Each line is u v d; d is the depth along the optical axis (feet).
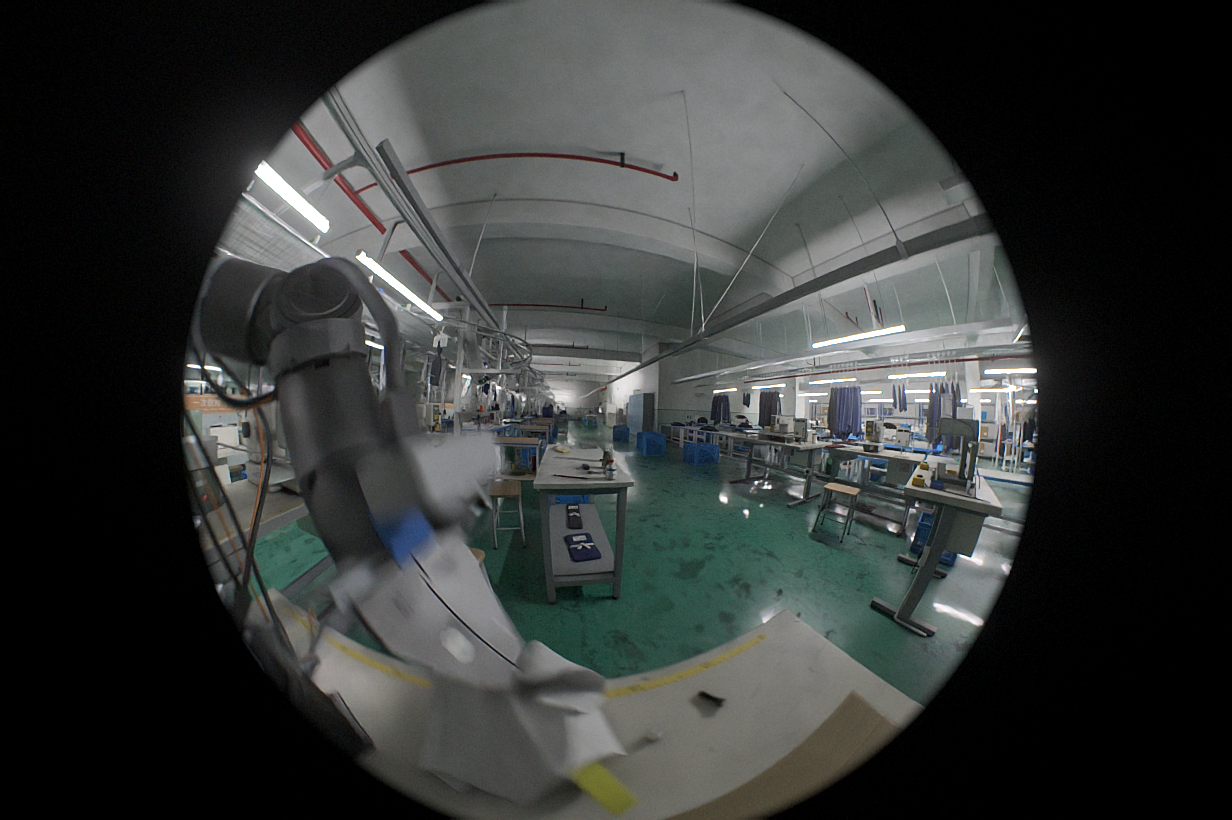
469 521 0.188
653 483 10.830
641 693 0.459
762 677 0.408
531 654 0.371
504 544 4.949
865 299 8.532
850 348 7.209
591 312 19.450
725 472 12.566
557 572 3.400
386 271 2.758
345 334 0.188
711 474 12.256
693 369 28.826
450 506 0.176
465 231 6.469
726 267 9.021
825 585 2.641
